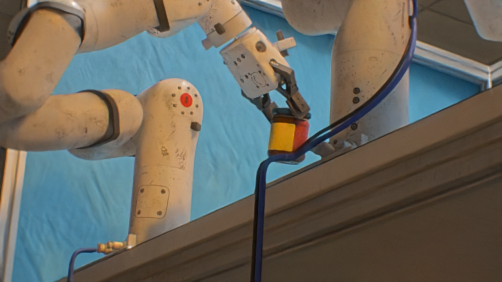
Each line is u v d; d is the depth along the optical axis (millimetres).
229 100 2572
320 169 1249
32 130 1713
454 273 1544
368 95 1347
